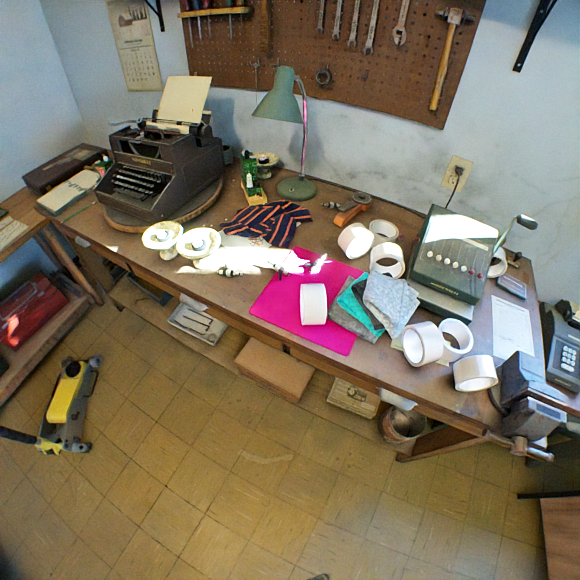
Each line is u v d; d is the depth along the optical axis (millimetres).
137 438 1191
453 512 1014
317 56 700
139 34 852
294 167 1080
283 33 681
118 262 905
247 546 941
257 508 1044
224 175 1058
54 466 1044
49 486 982
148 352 1486
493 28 464
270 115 607
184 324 1384
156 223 744
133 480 1066
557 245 752
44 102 1153
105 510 964
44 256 1560
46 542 829
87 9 828
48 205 913
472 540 927
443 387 557
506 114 592
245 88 900
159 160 754
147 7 753
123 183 815
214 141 848
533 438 415
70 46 1014
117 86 1115
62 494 972
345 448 1223
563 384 686
